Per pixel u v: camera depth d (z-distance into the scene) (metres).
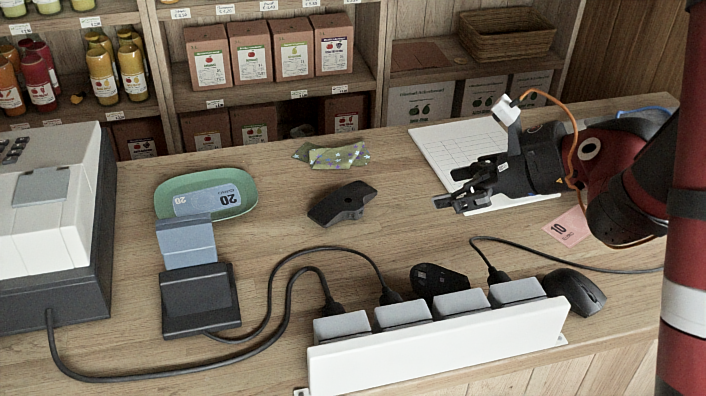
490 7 2.690
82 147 1.027
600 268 1.060
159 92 2.186
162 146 2.412
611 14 2.283
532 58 2.567
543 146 0.865
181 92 2.301
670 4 1.986
